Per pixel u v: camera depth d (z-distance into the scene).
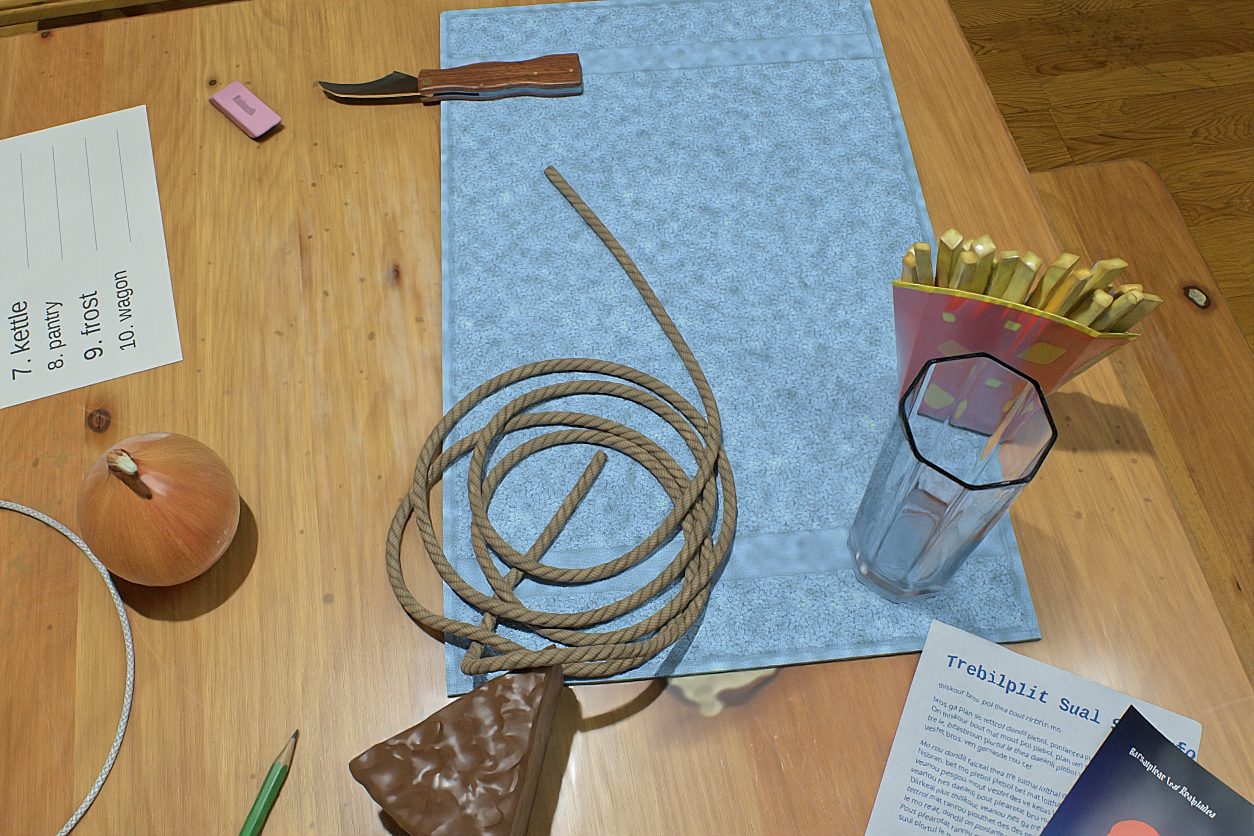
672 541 0.618
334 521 0.626
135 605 0.603
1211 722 0.576
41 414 0.657
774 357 0.672
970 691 0.581
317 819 0.552
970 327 0.558
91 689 0.581
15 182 0.738
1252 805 0.555
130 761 0.564
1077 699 0.579
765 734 0.573
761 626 0.595
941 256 0.549
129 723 0.573
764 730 0.574
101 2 0.824
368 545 0.620
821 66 0.784
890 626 0.595
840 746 0.570
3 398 0.661
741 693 0.583
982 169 0.747
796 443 0.646
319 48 0.796
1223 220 1.673
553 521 0.614
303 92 0.776
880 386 0.664
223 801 0.555
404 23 0.808
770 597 0.603
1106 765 0.560
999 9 1.879
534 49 0.790
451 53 0.788
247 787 0.559
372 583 0.610
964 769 0.563
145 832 0.548
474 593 0.589
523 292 0.693
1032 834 0.548
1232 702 0.581
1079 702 0.579
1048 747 0.568
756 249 0.709
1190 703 0.581
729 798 0.558
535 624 0.582
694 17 0.806
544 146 0.748
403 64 0.789
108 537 0.541
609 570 0.602
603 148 0.747
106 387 0.666
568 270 0.701
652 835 0.550
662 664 0.585
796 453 0.643
